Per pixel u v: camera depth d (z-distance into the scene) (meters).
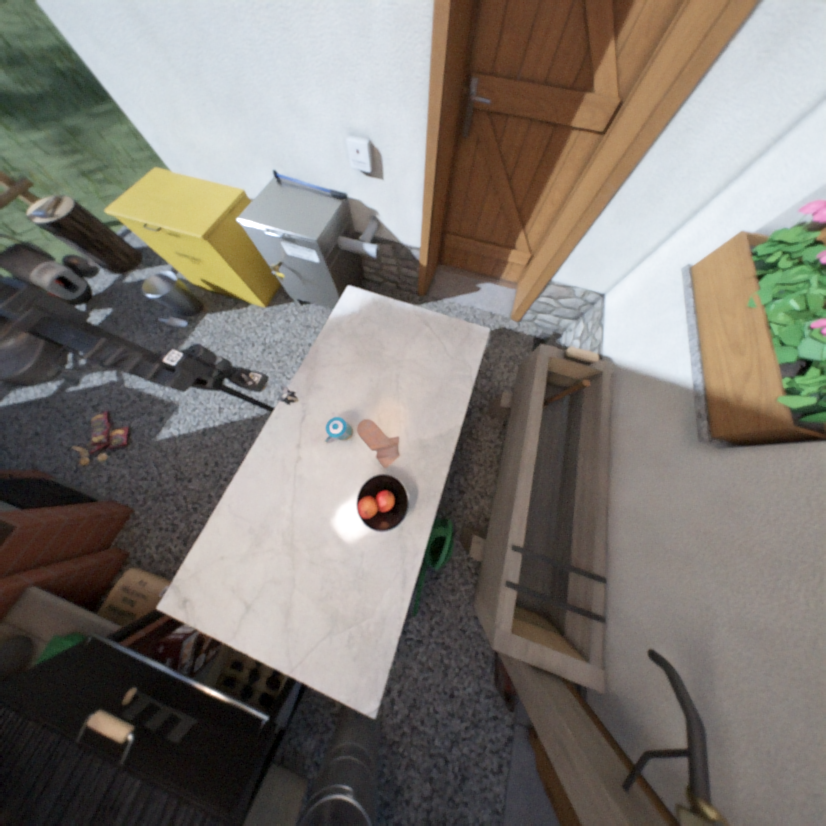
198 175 1.665
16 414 1.638
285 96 1.117
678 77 0.761
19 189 1.913
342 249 1.546
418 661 1.224
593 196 1.097
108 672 0.659
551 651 0.770
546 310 1.782
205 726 0.617
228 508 0.789
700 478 0.728
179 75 1.172
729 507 0.644
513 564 0.852
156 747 0.553
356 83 1.003
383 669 0.656
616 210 1.117
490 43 1.037
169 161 1.635
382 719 1.148
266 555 0.745
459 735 1.134
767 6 0.630
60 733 0.528
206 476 1.519
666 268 1.106
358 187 1.395
